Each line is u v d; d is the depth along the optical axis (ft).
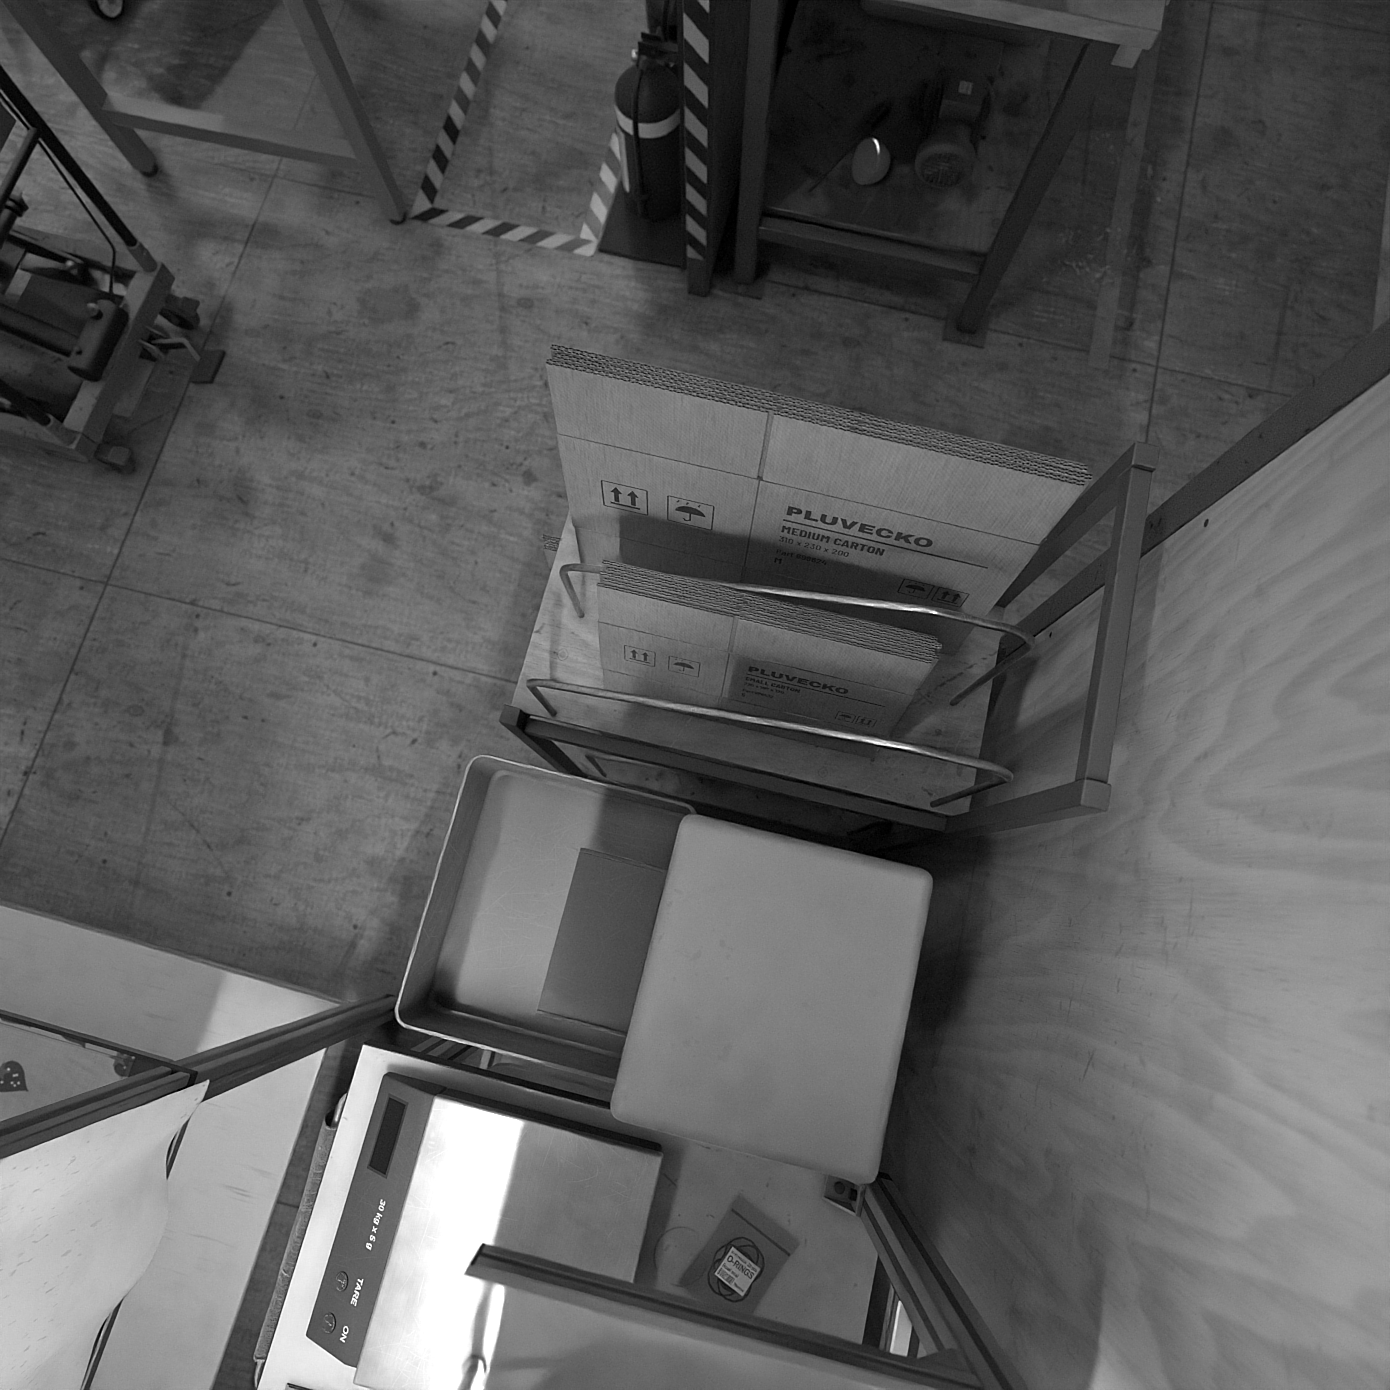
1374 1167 1.617
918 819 4.057
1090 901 3.041
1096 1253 2.465
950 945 4.528
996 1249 3.109
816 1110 2.415
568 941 2.808
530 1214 3.299
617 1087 2.437
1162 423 7.547
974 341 7.677
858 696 3.582
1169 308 7.785
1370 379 2.175
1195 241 7.932
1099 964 2.863
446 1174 3.326
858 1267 3.510
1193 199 8.026
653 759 4.107
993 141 7.209
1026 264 7.868
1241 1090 2.026
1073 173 8.075
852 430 2.893
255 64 8.269
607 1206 3.307
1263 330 7.745
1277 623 2.327
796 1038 2.454
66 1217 3.088
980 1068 3.687
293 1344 3.439
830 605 4.008
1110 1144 2.529
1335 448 2.255
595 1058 3.556
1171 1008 2.389
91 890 6.663
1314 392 2.405
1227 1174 2.005
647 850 3.839
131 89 8.199
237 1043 4.402
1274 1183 1.854
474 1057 6.434
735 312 7.741
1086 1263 2.504
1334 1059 1.771
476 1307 1.957
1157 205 8.009
